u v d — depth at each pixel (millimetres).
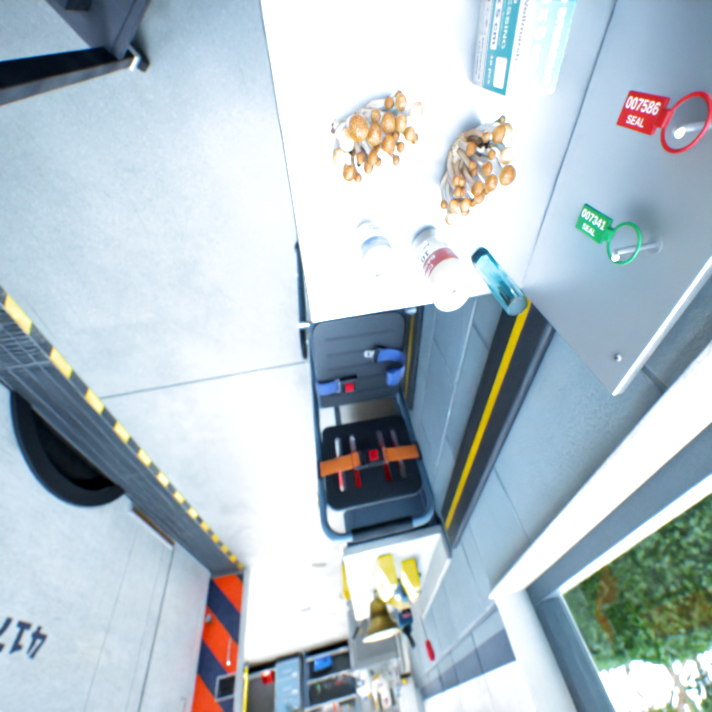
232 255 1264
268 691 6820
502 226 452
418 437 1536
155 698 2154
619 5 316
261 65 934
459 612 1229
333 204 387
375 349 1038
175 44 873
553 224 440
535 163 405
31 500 1483
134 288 1268
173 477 2097
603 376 390
